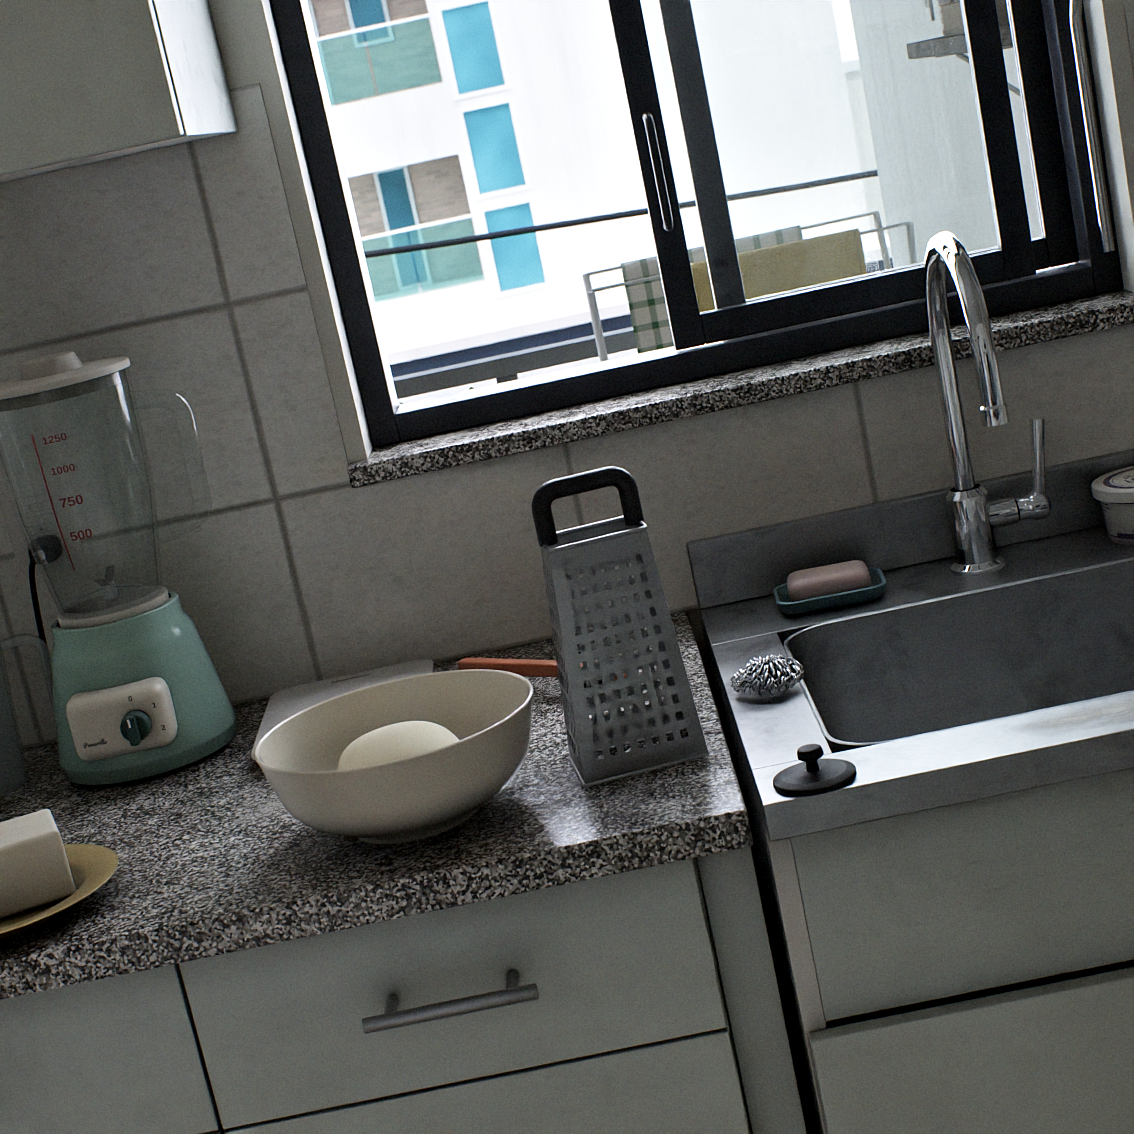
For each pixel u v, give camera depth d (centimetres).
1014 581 191.6
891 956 155.6
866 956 155.6
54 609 205.5
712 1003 156.6
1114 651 192.0
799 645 190.3
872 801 148.6
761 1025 159.0
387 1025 151.9
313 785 151.0
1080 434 203.1
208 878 158.4
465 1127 158.6
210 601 205.6
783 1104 160.6
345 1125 158.4
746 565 204.5
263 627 206.3
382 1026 151.9
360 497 203.4
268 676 207.4
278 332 199.6
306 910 149.6
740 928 157.2
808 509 204.4
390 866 152.4
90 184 196.1
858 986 156.2
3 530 203.6
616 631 159.3
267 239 197.5
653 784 157.8
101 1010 156.0
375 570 205.1
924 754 151.6
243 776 182.9
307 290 198.7
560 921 154.9
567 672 159.3
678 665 160.4
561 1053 157.3
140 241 197.4
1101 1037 155.2
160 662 187.3
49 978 150.5
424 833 156.7
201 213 196.9
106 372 183.0
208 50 186.4
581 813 154.9
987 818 153.2
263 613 205.9
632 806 154.0
